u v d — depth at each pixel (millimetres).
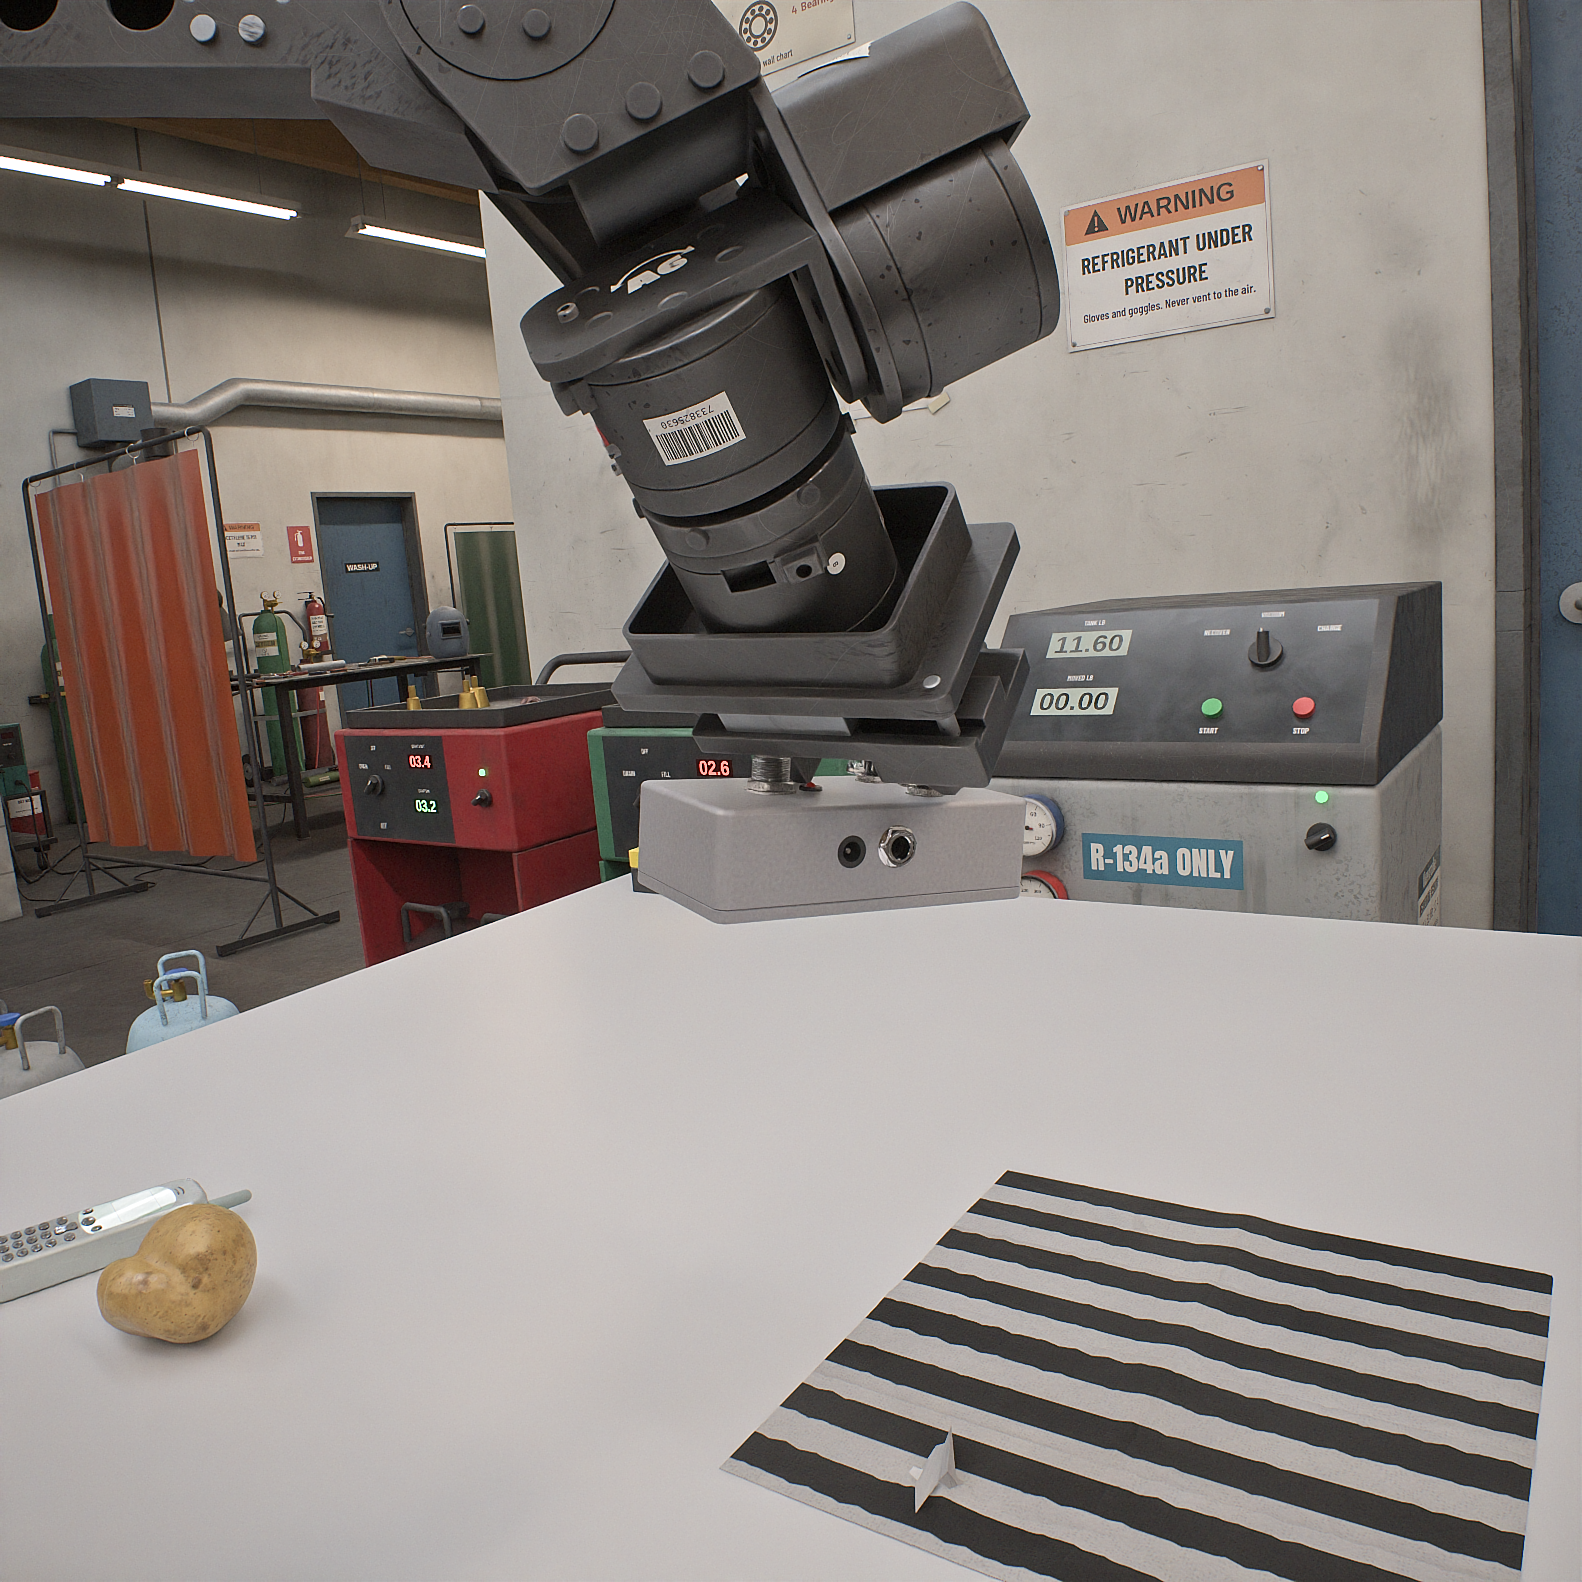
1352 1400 519
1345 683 1388
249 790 6912
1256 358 2002
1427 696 1619
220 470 8812
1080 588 2250
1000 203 269
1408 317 1862
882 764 335
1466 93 1759
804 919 1370
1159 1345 569
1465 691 1913
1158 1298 610
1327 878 1384
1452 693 1924
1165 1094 846
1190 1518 464
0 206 7503
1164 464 2121
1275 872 1417
